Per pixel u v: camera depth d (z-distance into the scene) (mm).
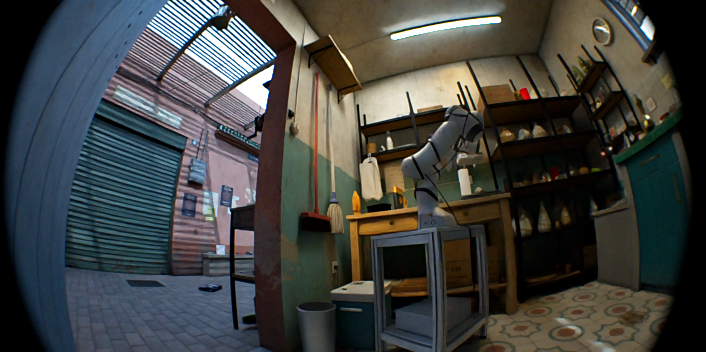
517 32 1512
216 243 3731
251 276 1174
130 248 2152
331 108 1772
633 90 475
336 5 1509
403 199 1994
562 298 871
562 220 1135
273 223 1066
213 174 3922
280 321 918
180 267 2870
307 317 873
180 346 710
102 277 1355
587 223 974
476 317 829
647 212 361
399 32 1803
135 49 1950
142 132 2501
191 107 3464
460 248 1330
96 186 1729
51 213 109
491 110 1576
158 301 1312
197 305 1494
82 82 121
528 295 1193
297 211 1199
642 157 386
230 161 4393
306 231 1249
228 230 4078
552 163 1497
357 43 1974
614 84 669
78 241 1320
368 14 1616
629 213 518
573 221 1187
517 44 1674
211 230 3680
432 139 964
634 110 526
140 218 2421
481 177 1802
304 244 1207
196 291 2006
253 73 3185
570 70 1208
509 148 1471
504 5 1247
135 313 886
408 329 832
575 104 1239
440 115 1972
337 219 1477
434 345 629
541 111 1472
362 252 2058
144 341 611
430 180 997
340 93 2159
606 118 896
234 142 4485
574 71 1065
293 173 1218
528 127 1587
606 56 636
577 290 860
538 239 1436
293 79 1336
